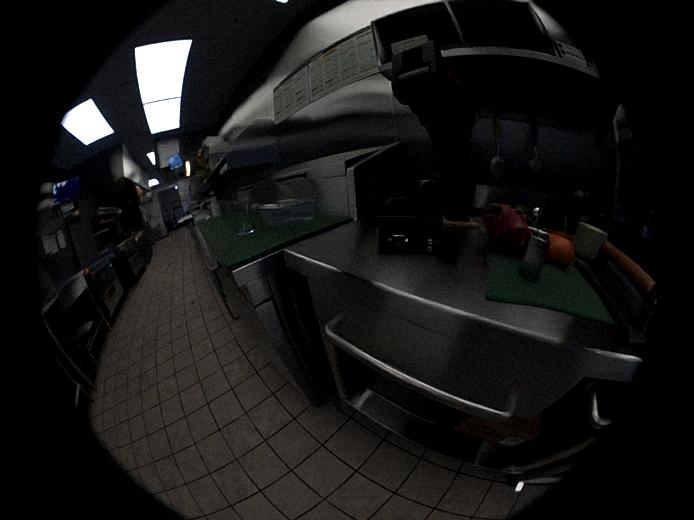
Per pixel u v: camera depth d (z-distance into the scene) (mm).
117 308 1216
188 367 819
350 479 350
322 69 760
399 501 216
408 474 338
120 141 944
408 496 232
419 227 248
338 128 911
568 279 130
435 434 379
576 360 53
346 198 527
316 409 699
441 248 271
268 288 349
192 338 1085
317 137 1039
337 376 510
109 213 1304
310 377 524
